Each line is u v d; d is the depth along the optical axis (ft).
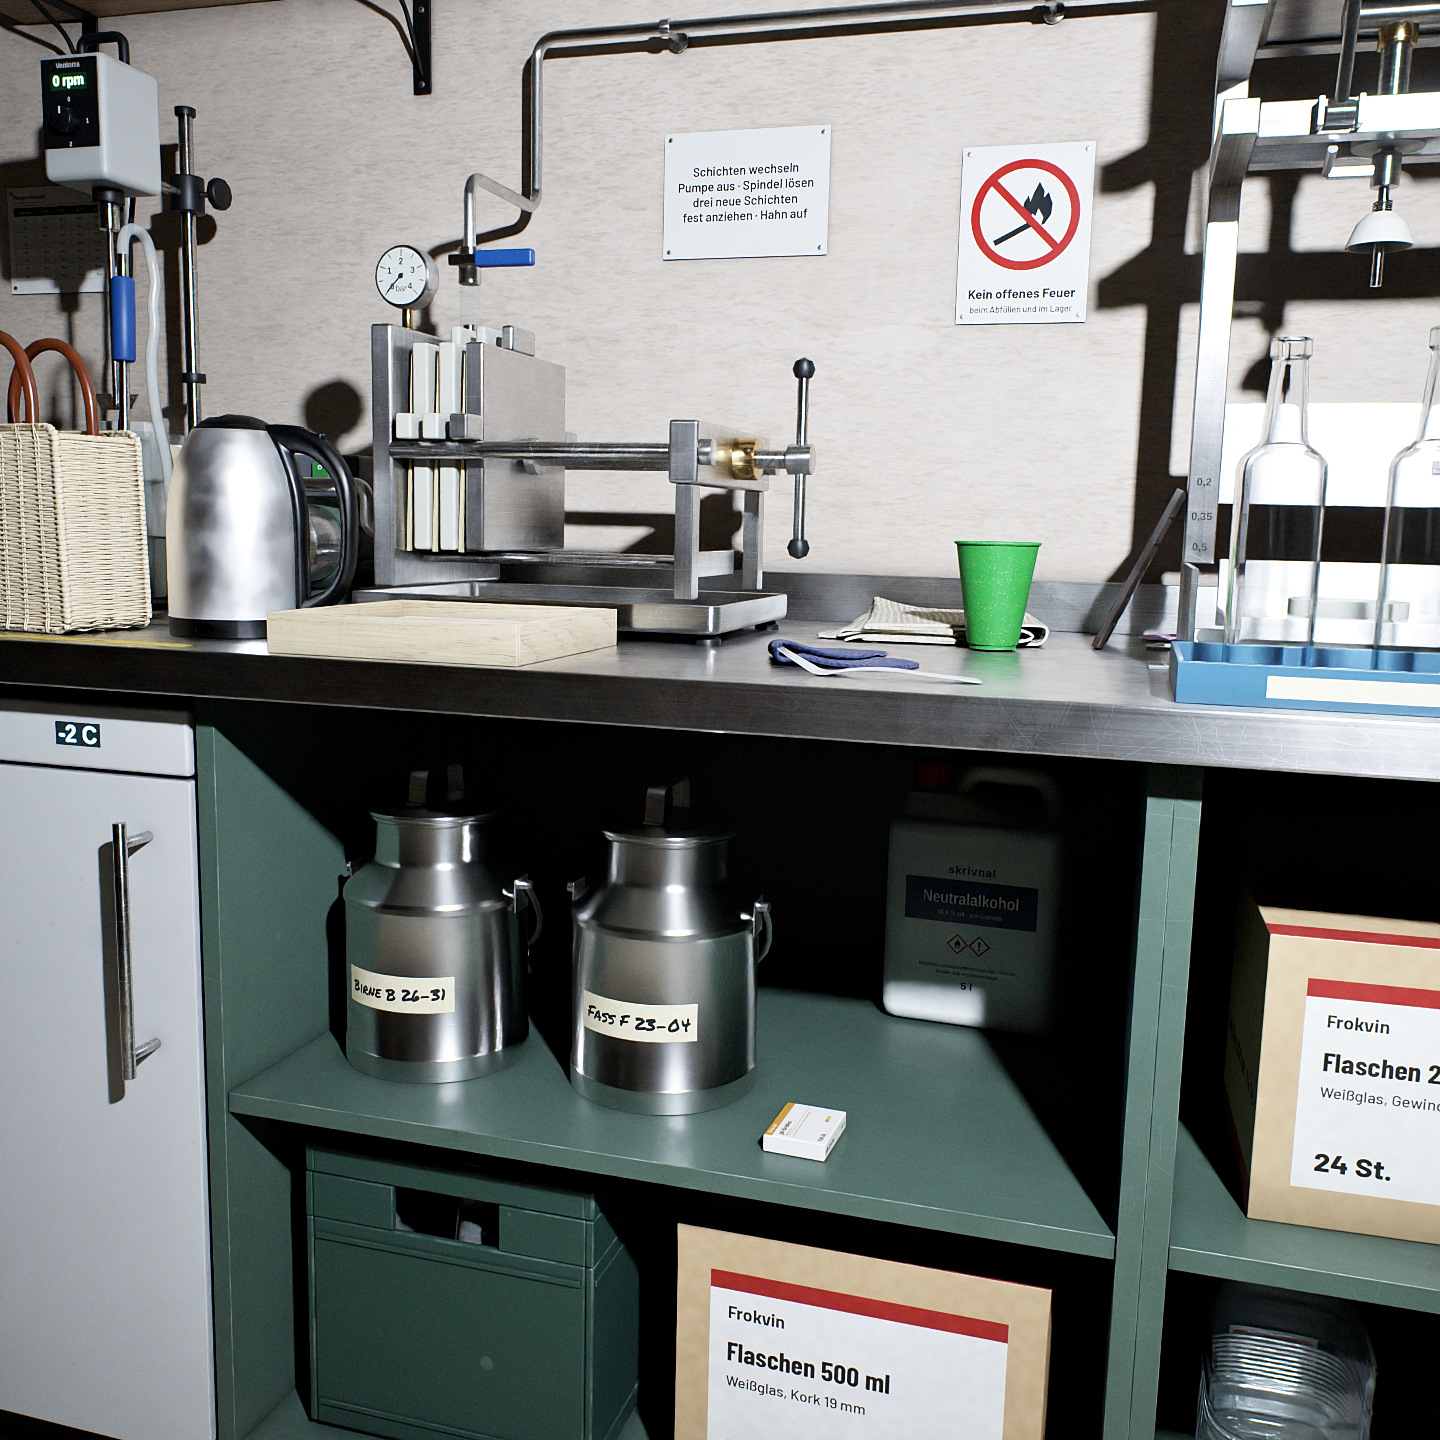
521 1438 4.193
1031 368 5.254
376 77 5.865
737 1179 3.710
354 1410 4.350
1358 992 3.401
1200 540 4.492
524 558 4.652
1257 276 4.987
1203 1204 3.612
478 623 3.585
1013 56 5.127
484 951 4.276
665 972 4.012
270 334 6.172
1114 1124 4.087
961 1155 3.860
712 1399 4.049
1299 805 5.151
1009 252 5.205
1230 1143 3.936
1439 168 4.778
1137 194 5.066
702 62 5.460
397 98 5.850
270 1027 4.354
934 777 4.891
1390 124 3.694
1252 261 4.985
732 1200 4.143
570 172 5.675
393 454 4.513
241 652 3.775
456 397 4.523
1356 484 4.382
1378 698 3.027
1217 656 3.686
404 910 4.179
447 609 4.391
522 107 5.697
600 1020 4.099
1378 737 2.960
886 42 5.250
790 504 5.592
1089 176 5.089
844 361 5.454
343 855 4.704
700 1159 3.798
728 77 5.439
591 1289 4.055
